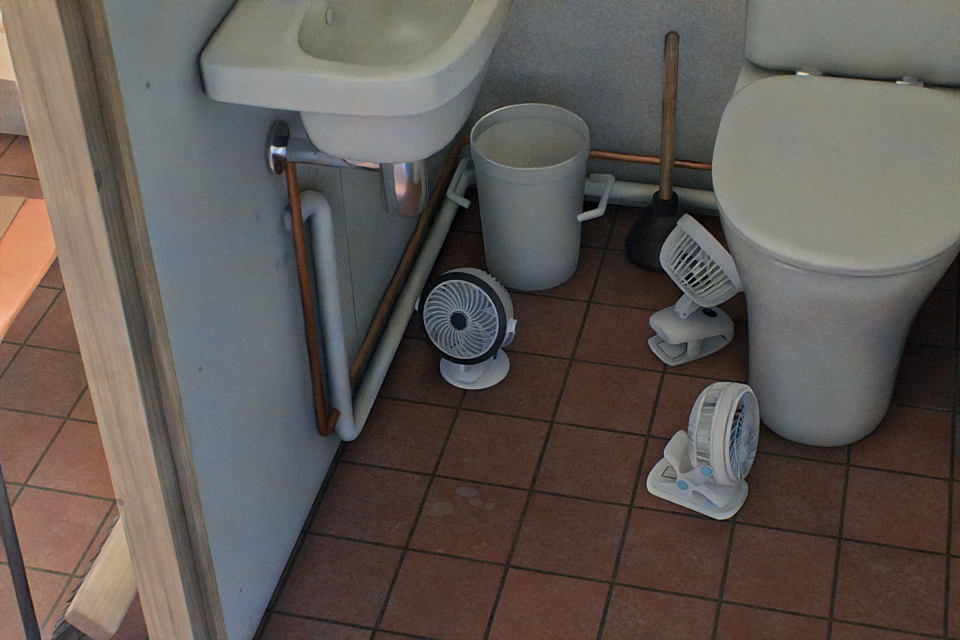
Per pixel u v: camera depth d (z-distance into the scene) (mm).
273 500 2255
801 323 2293
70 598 2113
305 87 1767
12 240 2217
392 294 2634
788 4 2479
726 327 2676
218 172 1909
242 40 1815
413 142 1832
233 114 1932
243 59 1783
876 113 2373
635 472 2481
